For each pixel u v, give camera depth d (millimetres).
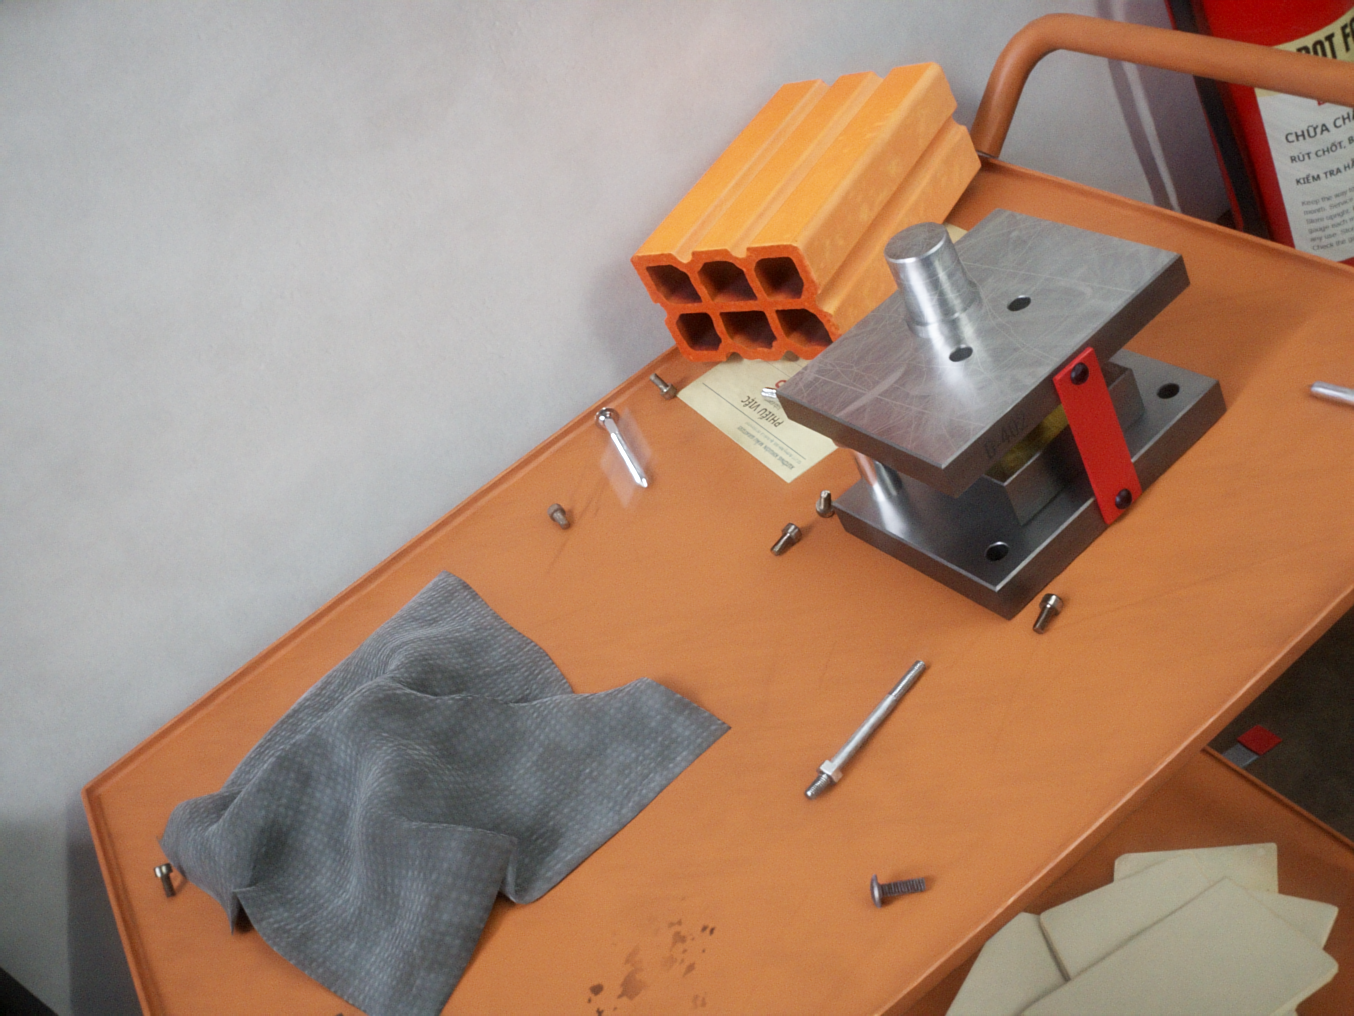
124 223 875
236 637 1001
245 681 931
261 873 755
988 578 686
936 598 723
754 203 908
